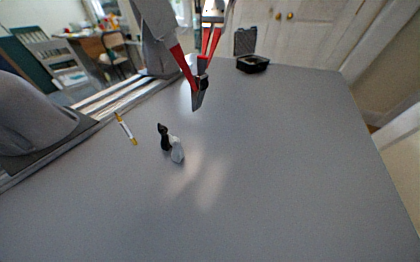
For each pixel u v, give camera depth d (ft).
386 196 1.160
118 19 7.579
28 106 1.304
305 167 1.377
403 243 0.940
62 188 1.290
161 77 2.727
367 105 4.837
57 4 7.435
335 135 1.677
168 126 1.884
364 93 4.665
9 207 1.181
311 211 1.095
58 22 7.693
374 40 3.548
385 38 3.443
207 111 2.111
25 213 1.144
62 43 4.167
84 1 8.084
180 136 1.740
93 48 6.992
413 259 0.883
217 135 1.734
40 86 7.193
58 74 4.469
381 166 1.361
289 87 2.591
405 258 0.887
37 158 1.366
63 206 1.175
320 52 4.534
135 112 2.145
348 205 1.119
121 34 6.281
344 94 2.355
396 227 1.005
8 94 1.185
